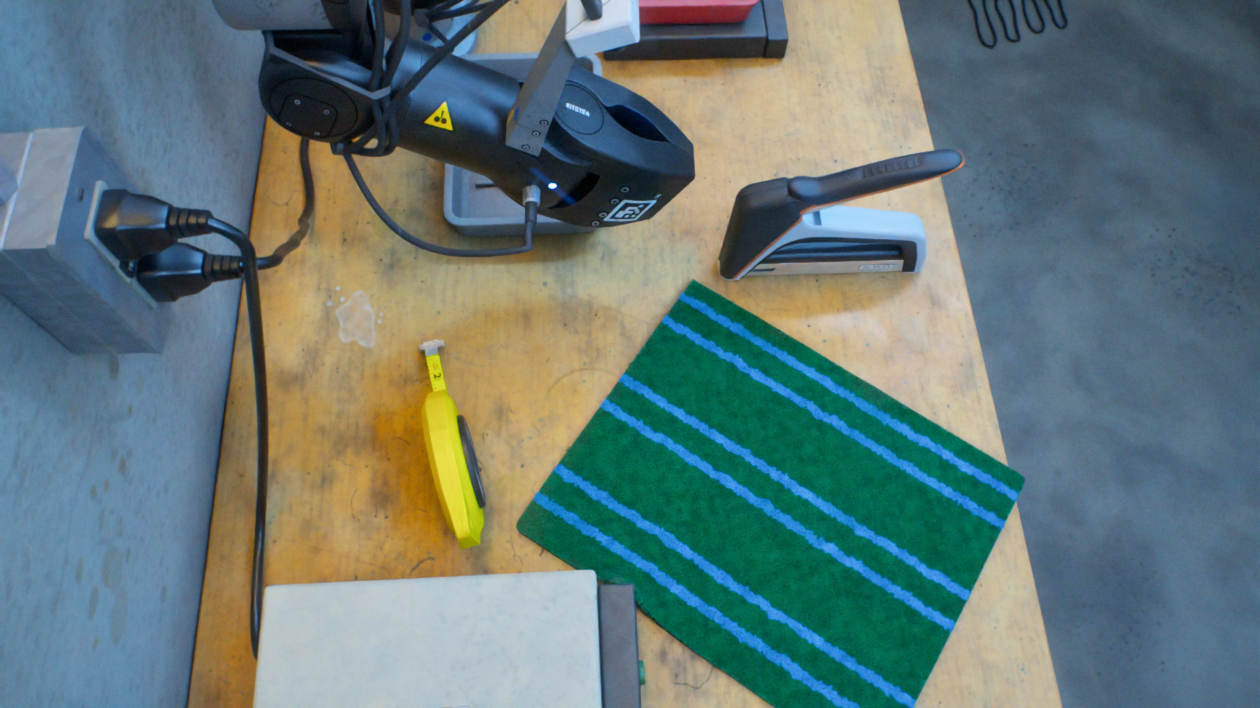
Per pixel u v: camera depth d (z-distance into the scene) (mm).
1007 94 2033
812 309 768
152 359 600
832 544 681
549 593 565
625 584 619
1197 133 2009
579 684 543
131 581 560
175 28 652
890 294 776
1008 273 1839
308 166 802
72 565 496
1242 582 1592
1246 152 1992
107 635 529
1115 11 2153
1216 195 1939
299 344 737
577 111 590
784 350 746
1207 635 1552
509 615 558
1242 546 1619
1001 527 691
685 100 855
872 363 749
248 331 740
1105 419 1713
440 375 708
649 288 770
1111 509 1640
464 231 770
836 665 645
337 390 722
